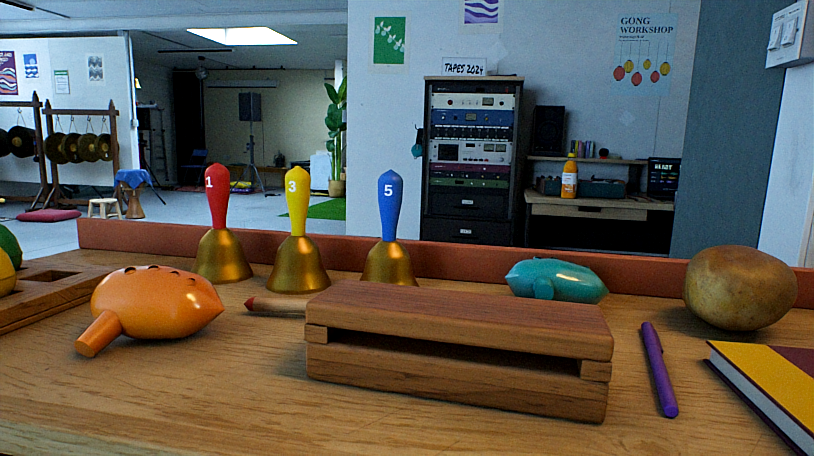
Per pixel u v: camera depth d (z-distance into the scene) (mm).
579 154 2985
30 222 5397
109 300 330
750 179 884
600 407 254
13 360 307
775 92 817
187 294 339
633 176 2940
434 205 2850
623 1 2914
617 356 345
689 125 1200
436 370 273
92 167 6421
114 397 268
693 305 393
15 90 6452
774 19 761
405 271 463
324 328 287
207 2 5288
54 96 6348
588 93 3044
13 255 432
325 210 7088
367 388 289
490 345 263
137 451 229
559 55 3039
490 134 2719
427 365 274
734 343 332
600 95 3032
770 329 407
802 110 739
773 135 816
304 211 475
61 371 295
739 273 370
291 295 460
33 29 6300
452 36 3145
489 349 287
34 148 6062
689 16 2858
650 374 318
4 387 274
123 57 6050
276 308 397
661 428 255
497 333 261
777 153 800
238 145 10609
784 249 763
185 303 336
